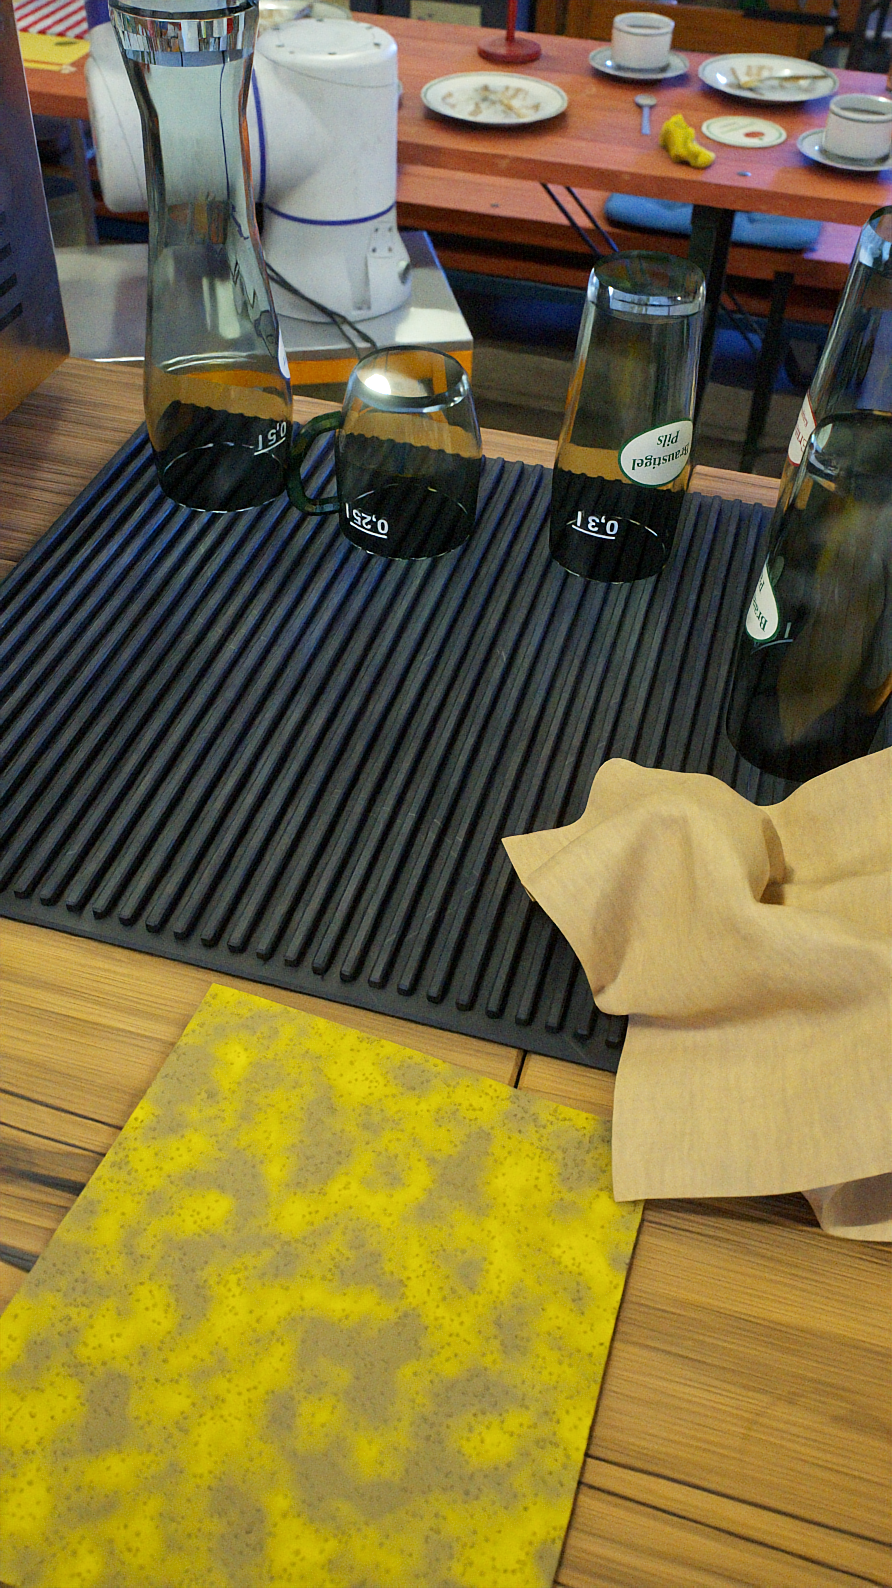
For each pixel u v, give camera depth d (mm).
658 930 489
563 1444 399
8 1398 404
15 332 770
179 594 688
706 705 642
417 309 1652
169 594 682
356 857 565
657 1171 451
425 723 618
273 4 2028
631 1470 399
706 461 2636
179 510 747
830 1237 454
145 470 776
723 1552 384
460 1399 408
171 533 721
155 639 665
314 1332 422
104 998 515
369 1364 416
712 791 498
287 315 1624
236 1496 387
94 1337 419
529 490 762
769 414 2776
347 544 718
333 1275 436
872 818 546
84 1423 401
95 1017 508
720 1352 425
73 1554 375
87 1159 466
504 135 1706
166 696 635
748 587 712
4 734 613
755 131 1738
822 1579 380
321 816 574
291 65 1447
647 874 491
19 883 541
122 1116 478
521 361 2908
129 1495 387
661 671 659
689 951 467
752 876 465
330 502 716
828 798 558
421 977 521
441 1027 507
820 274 2184
